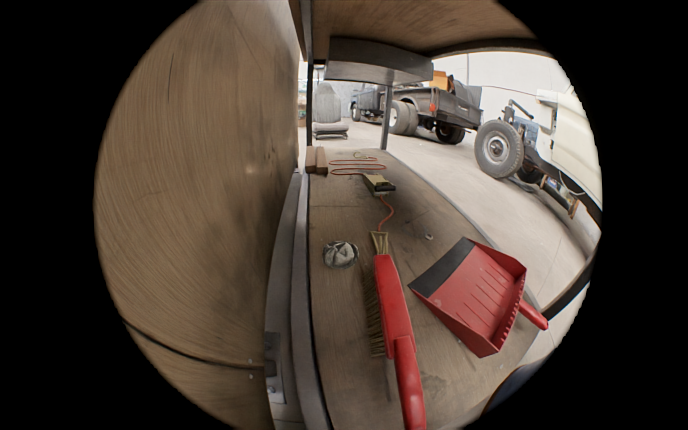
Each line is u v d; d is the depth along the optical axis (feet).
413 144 7.778
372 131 10.894
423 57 1.359
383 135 3.391
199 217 0.375
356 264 0.956
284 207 2.328
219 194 0.513
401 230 1.243
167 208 0.225
